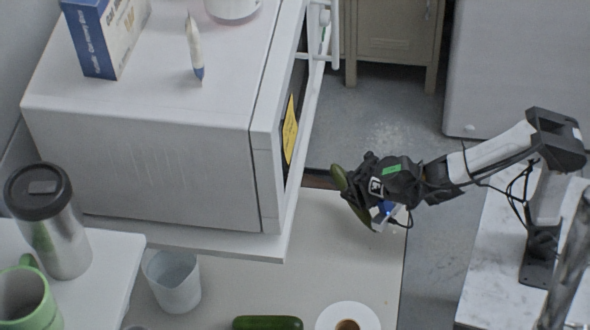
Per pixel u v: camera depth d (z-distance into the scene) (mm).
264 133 1215
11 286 1175
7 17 1349
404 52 3170
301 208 2112
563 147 1704
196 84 1266
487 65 2867
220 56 1297
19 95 1416
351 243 2049
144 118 1233
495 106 3008
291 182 1452
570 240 793
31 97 1262
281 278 2001
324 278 1997
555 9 2647
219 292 1985
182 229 1438
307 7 1429
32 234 1149
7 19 1350
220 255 1423
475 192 3052
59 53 1312
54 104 1252
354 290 1976
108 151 1301
